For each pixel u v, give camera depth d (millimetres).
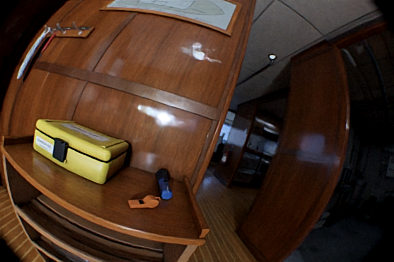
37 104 316
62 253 118
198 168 428
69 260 114
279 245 494
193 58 436
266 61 1354
